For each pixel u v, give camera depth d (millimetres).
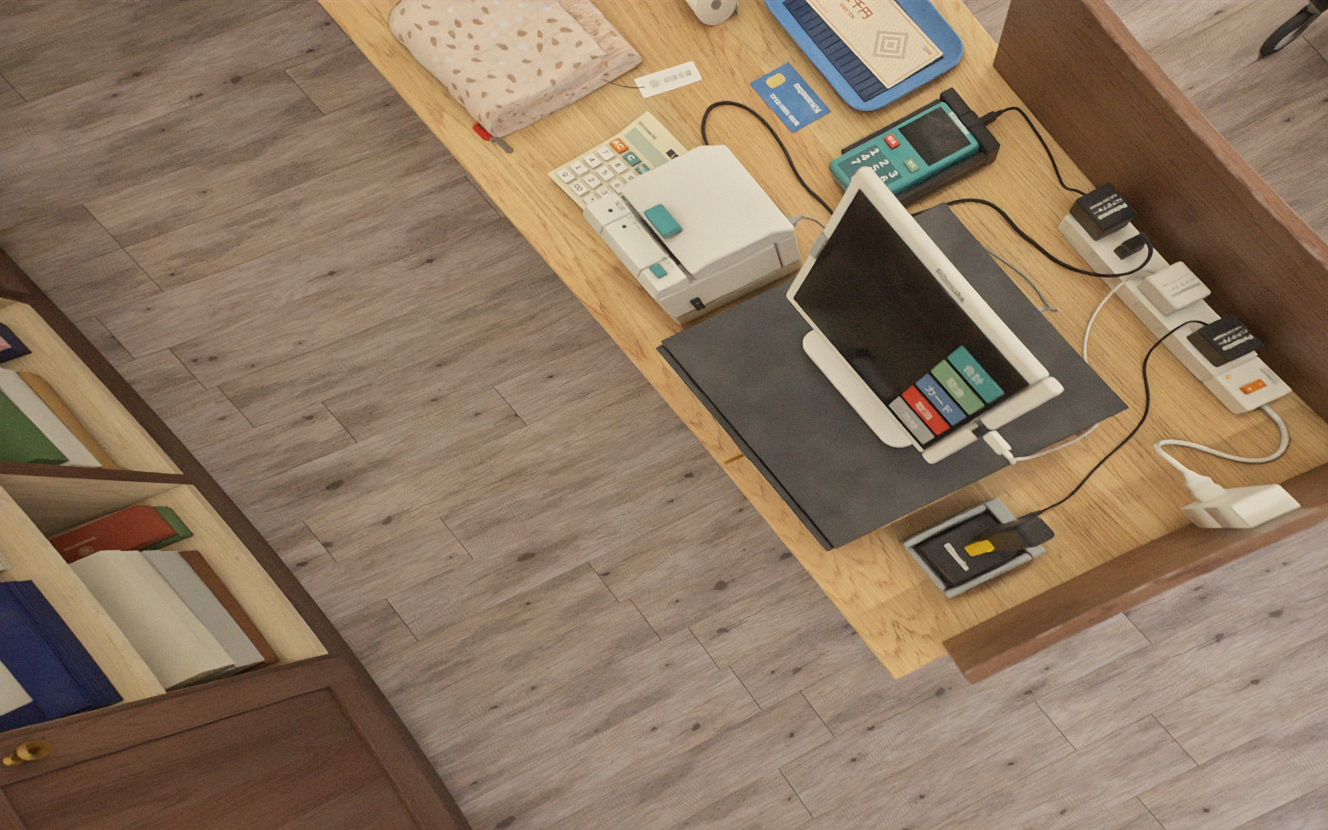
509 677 1651
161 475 1602
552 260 831
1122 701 1606
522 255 1789
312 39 1867
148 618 1410
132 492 1577
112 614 1413
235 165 1831
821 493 686
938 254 494
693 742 1619
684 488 1699
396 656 1665
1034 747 1598
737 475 791
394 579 1689
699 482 1700
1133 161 746
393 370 1757
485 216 1803
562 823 1607
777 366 705
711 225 705
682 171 712
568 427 1728
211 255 1803
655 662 1645
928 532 727
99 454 1607
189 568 1539
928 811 1587
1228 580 1635
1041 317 704
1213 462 779
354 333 1772
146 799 1140
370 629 1675
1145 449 783
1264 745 1589
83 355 1729
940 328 522
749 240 702
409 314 1775
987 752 1599
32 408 1573
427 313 1774
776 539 1676
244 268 1798
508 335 1763
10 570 1307
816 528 687
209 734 1269
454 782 1625
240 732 1311
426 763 1621
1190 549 657
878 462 688
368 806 1409
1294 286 682
